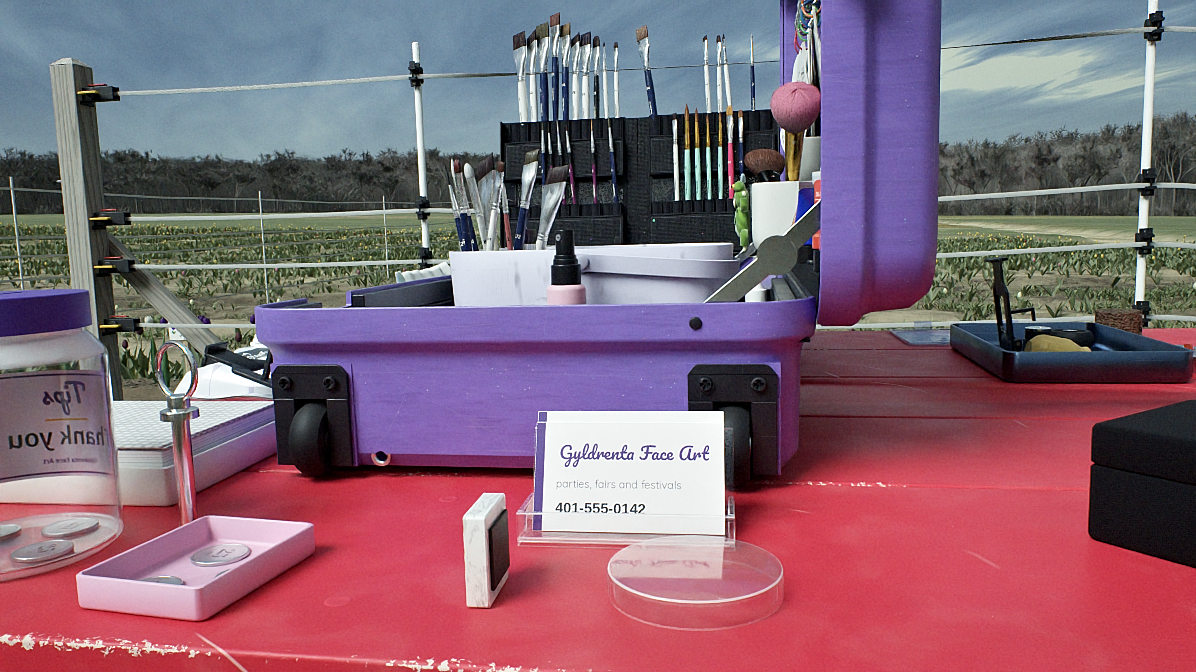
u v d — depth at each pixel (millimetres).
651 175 1176
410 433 506
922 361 890
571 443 416
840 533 402
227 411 564
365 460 518
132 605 334
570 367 483
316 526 433
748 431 458
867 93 427
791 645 296
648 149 1179
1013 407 660
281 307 552
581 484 410
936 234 443
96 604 339
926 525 409
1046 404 667
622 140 1173
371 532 422
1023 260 15230
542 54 1194
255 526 402
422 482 505
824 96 429
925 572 354
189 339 3006
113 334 3032
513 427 494
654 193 1176
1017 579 345
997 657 284
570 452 415
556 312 472
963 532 398
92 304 2955
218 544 405
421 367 499
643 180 1180
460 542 404
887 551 378
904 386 757
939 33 431
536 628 314
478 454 500
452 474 522
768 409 463
